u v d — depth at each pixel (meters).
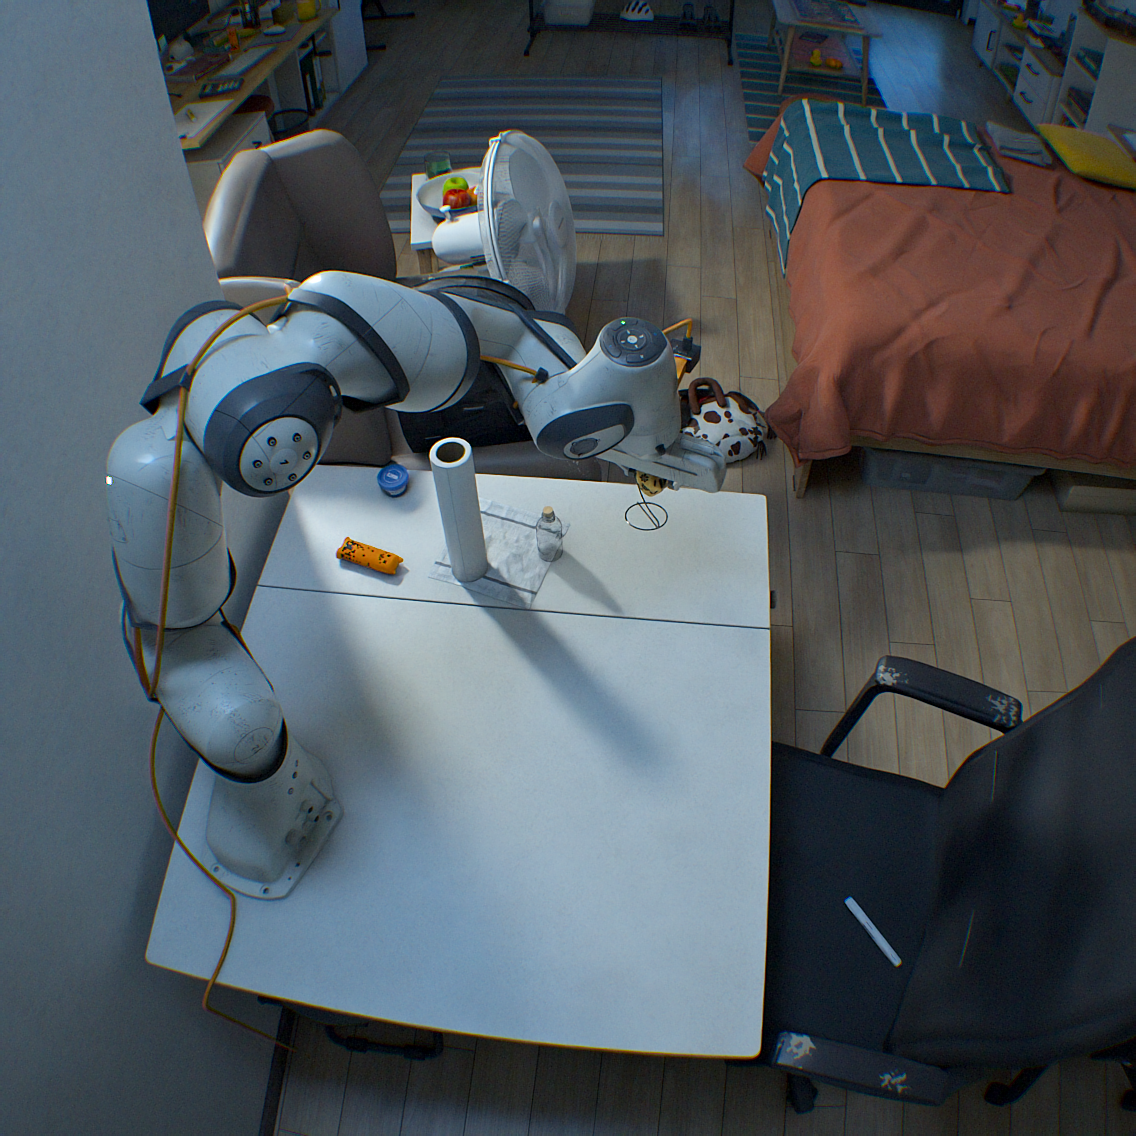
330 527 1.443
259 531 1.449
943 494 2.463
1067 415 2.042
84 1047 0.878
